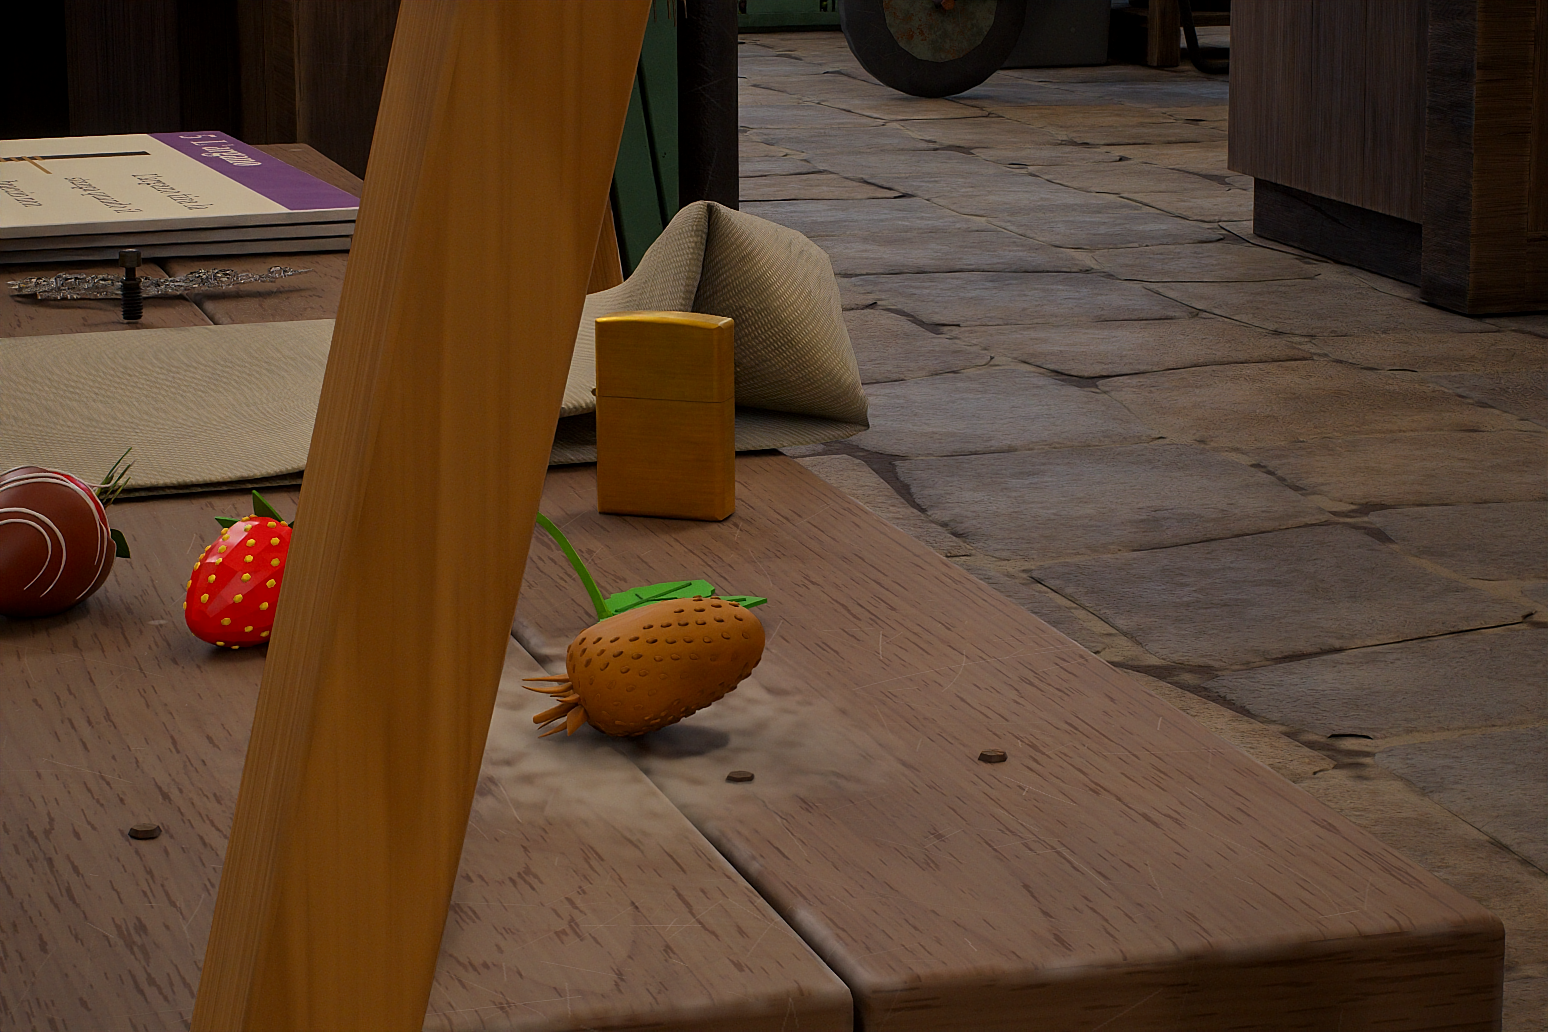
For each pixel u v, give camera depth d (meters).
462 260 0.424
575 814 0.778
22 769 0.812
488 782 0.801
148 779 0.804
